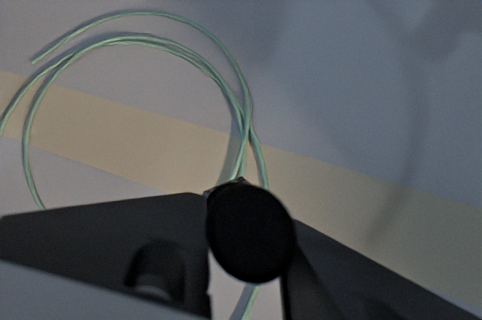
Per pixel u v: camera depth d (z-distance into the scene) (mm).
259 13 308
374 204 237
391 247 227
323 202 242
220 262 68
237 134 270
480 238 221
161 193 262
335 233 234
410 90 262
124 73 307
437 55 268
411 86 263
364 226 233
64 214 81
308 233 103
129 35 318
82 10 342
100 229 77
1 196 283
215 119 277
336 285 76
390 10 289
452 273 217
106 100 300
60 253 65
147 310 52
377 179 242
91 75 312
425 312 73
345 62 278
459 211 228
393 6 289
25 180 285
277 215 68
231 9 314
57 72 316
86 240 71
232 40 302
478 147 241
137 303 53
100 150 283
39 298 51
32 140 297
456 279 216
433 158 242
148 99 294
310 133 261
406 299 77
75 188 275
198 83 292
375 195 239
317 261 85
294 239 67
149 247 75
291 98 274
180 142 275
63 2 350
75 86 310
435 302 79
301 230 104
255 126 270
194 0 325
